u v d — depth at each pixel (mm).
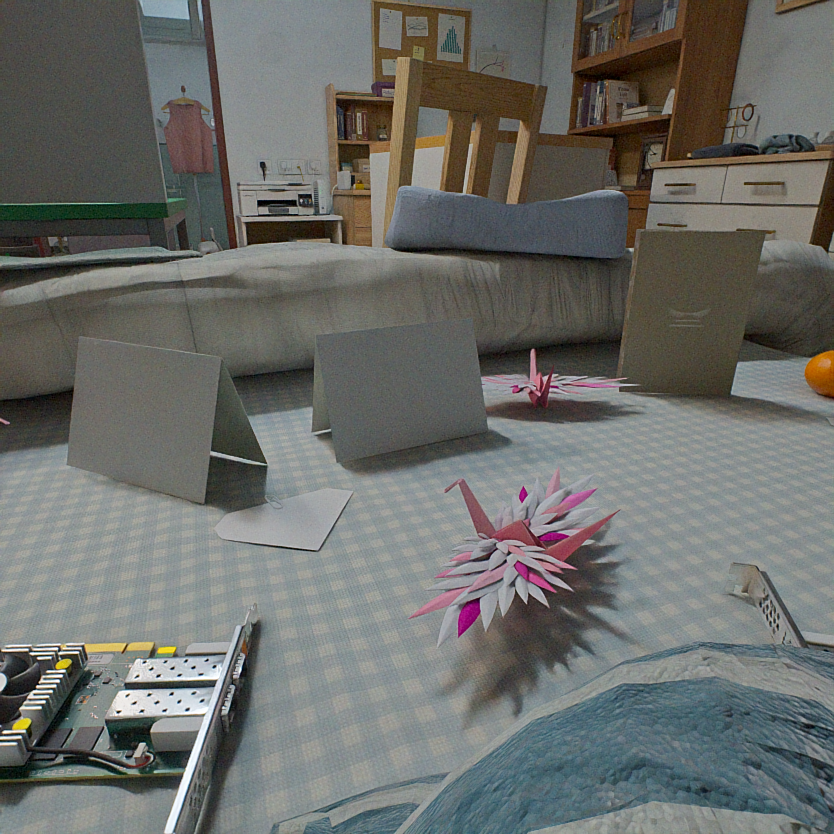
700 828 52
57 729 231
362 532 371
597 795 56
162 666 250
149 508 400
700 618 295
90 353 450
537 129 1376
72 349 544
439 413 504
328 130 3690
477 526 328
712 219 2335
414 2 3635
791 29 2379
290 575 330
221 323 589
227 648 259
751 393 628
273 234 3819
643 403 596
